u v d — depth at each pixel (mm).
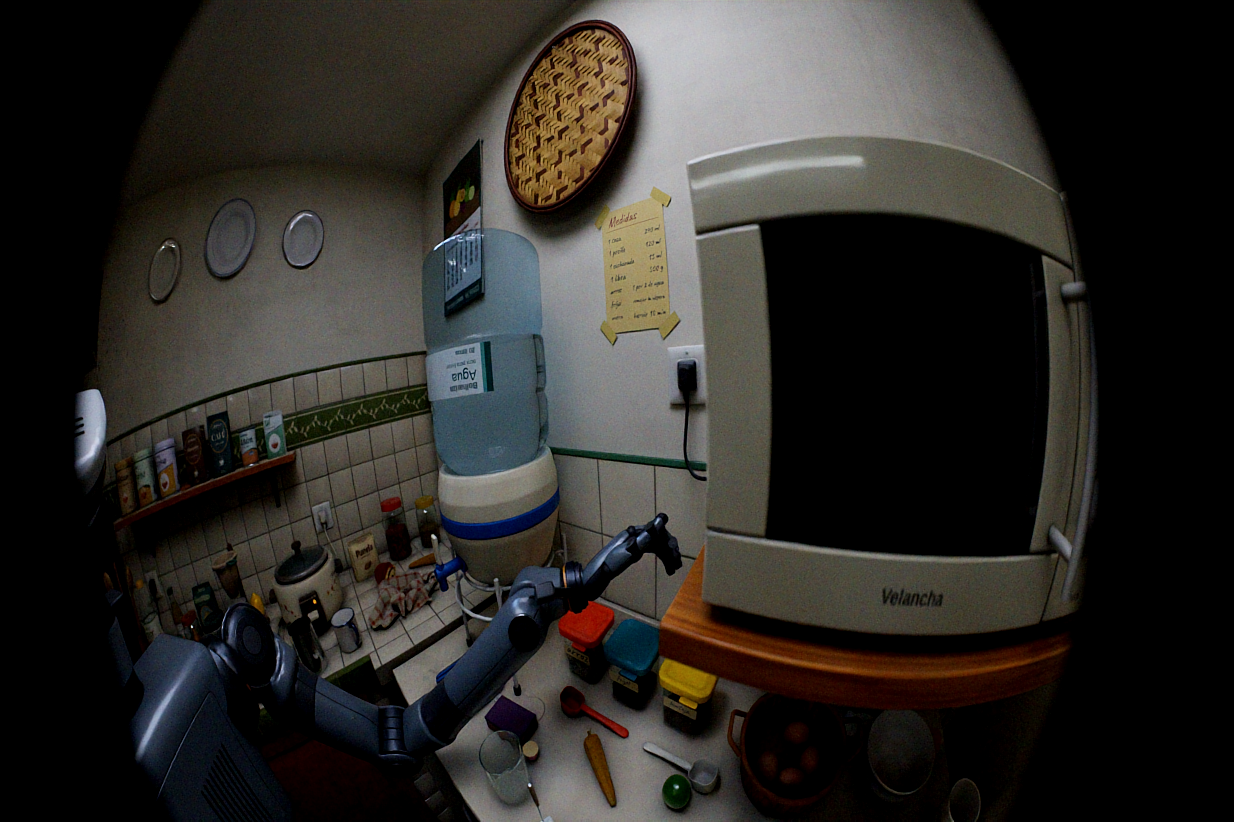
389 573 907
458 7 436
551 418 785
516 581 428
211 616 346
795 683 146
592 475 719
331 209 808
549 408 785
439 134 923
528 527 558
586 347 680
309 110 462
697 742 423
